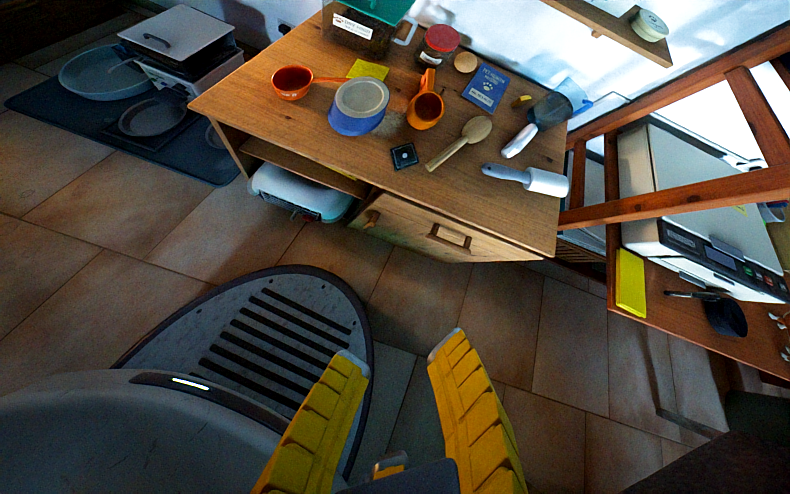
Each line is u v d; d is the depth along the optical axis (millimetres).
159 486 196
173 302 805
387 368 890
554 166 770
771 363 691
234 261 900
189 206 934
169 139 1000
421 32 878
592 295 1268
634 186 782
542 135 819
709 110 852
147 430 207
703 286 710
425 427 848
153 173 948
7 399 195
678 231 668
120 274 798
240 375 645
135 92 1035
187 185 963
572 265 1225
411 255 1093
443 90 715
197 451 209
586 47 802
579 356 1110
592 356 1127
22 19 931
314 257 980
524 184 690
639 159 821
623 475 955
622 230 736
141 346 618
